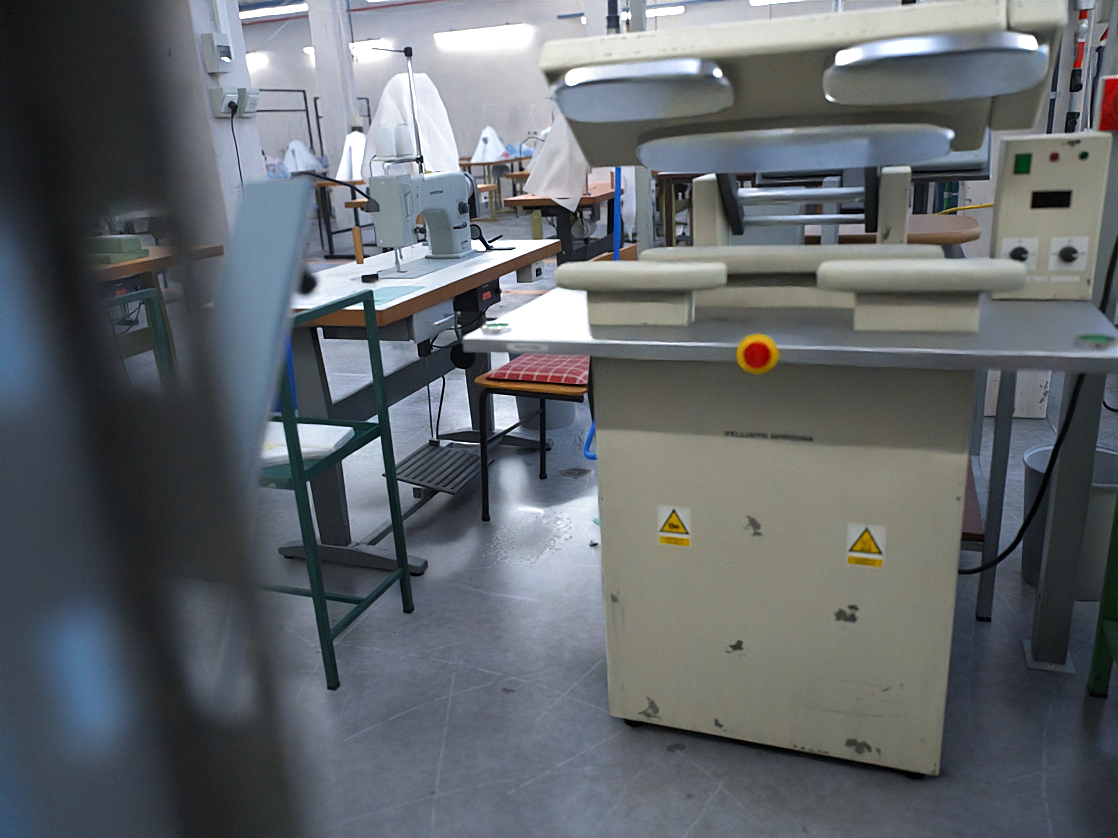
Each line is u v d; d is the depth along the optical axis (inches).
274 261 28.61
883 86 49.44
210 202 167.75
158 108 5.83
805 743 62.77
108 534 7.10
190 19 156.67
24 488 6.38
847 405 54.07
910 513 54.82
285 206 29.01
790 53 49.66
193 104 162.10
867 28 47.90
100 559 7.04
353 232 109.66
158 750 7.74
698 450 58.50
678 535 61.03
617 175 76.05
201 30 158.66
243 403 6.47
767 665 61.84
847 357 48.13
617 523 62.46
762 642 61.39
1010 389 72.51
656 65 51.97
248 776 7.73
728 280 59.52
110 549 7.13
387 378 107.10
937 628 56.58
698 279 53.09
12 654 6.37
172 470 6.85
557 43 54.60
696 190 66.29
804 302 58.21
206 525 6.92
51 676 6.68
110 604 7.16
